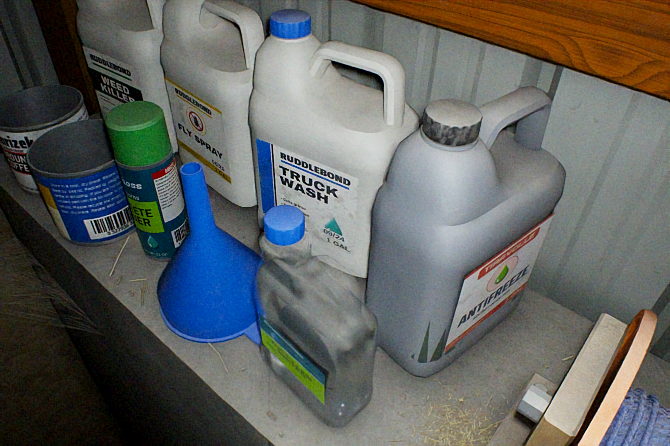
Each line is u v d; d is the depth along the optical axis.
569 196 0.585
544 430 0.284
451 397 0.521
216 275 0.542
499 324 0.592
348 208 0.569
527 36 0.487
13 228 0.892
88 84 0.909
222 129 0.655
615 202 0.551
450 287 0.438
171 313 0.556
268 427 0.493
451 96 0.624
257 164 0.625
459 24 0.528
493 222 0.419
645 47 0.423
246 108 0.632
